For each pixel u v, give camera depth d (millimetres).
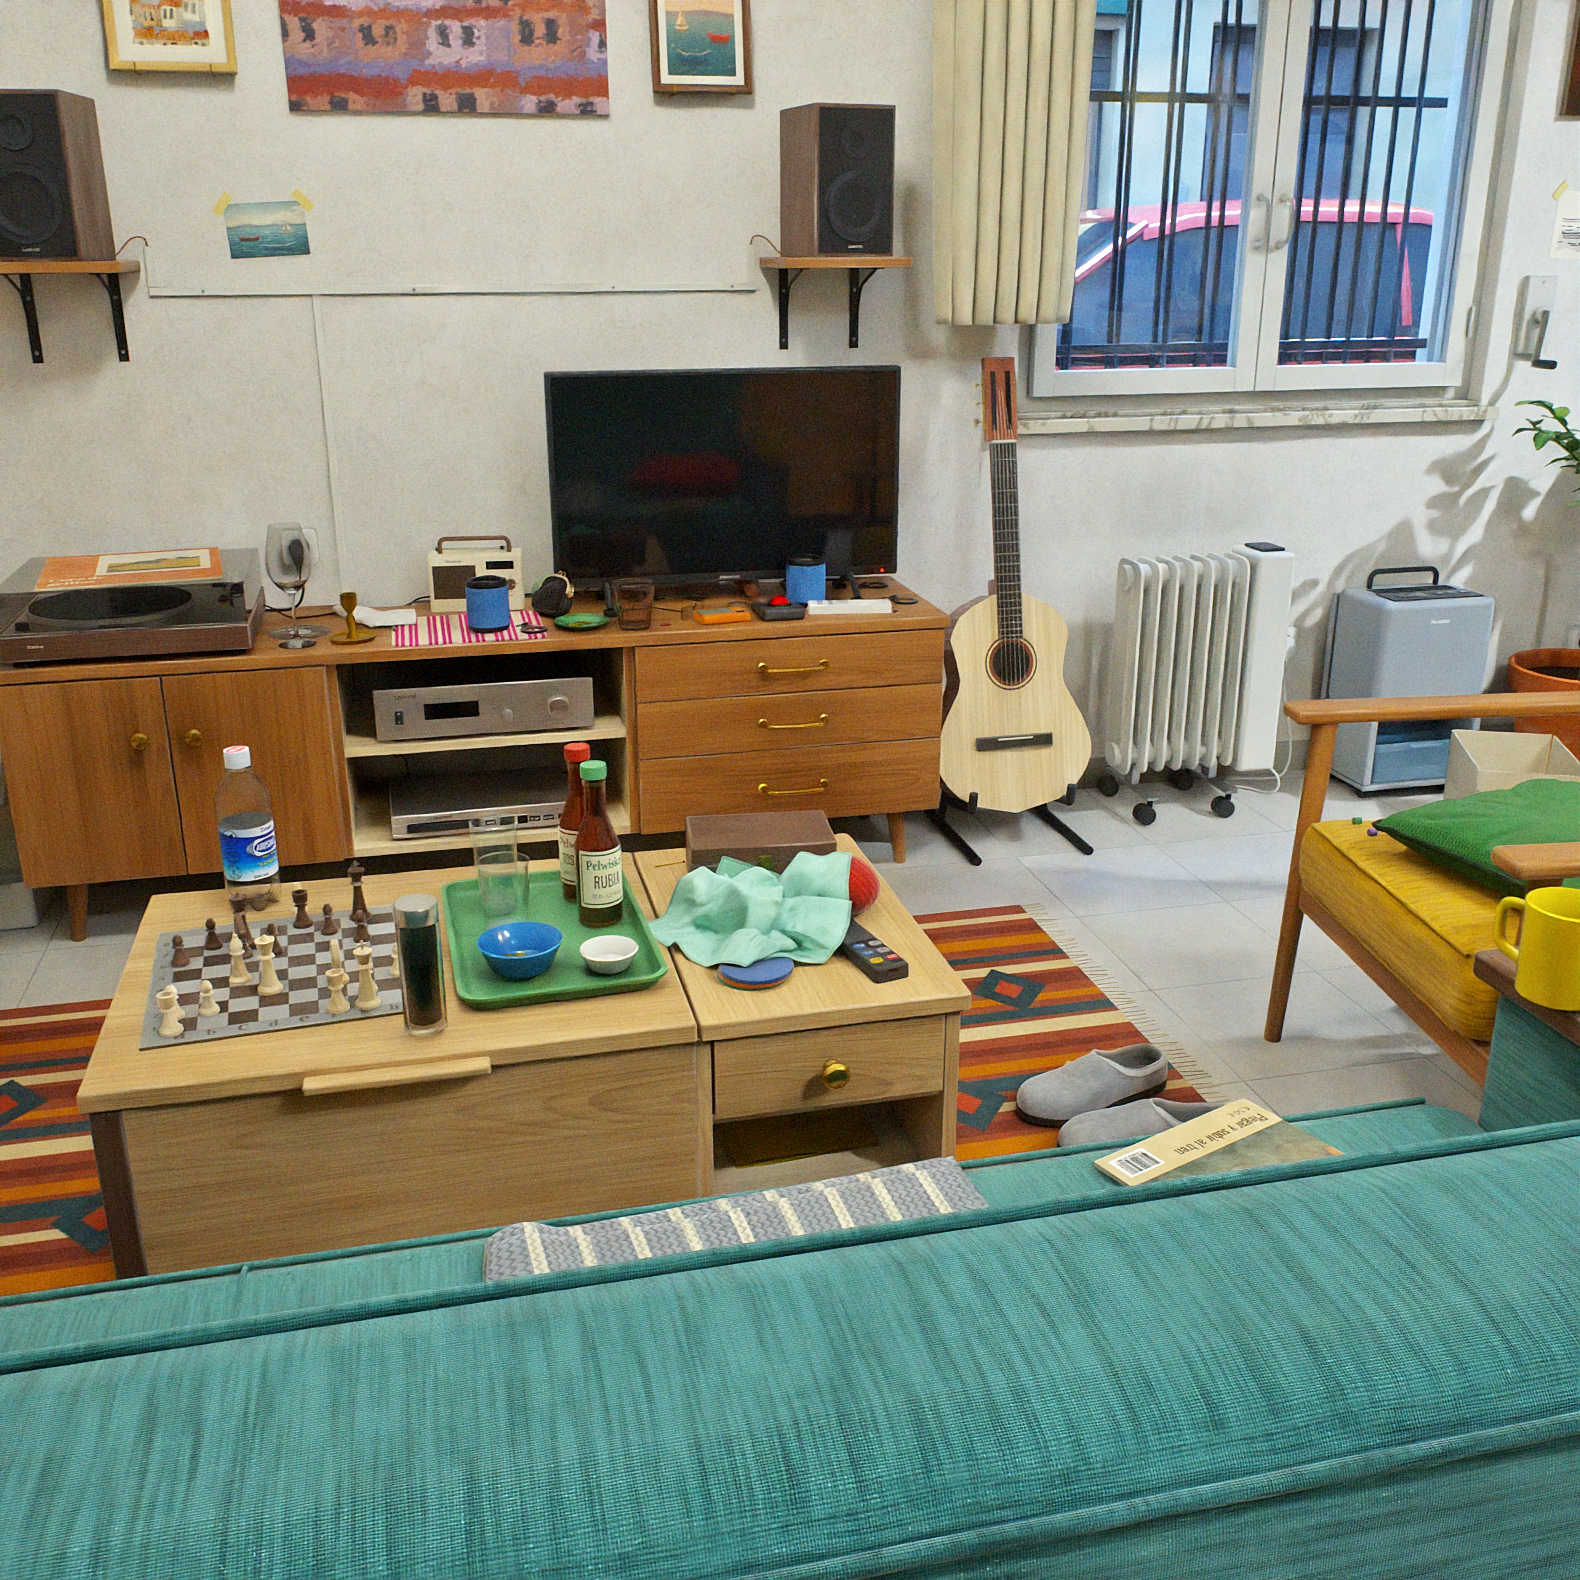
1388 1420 553
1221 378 3582
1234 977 2831
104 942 2989
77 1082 2480
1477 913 2061
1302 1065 2527
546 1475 510
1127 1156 1480
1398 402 3697
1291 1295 594
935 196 3164
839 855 2041
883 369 3164
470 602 2971
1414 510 3789
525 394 3210
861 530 3263
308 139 2966
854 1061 1847
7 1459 515
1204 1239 627
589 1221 1418
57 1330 1264
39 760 2810
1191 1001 2742
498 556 3161
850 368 3151
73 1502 498
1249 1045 2591
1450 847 2129
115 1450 519
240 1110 1685
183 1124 1675
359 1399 542
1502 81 3543
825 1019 1809
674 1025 1768
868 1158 2014
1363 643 3641
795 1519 507
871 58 3159
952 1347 566
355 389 3130
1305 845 2402
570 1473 511
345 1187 1744
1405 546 3815
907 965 1877
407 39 2935
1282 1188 669
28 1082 2481
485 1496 503
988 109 3058
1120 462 3568
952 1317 582
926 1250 625
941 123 3105
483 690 2996
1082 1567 527
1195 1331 574
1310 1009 2712
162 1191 1694
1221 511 3668
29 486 3046
